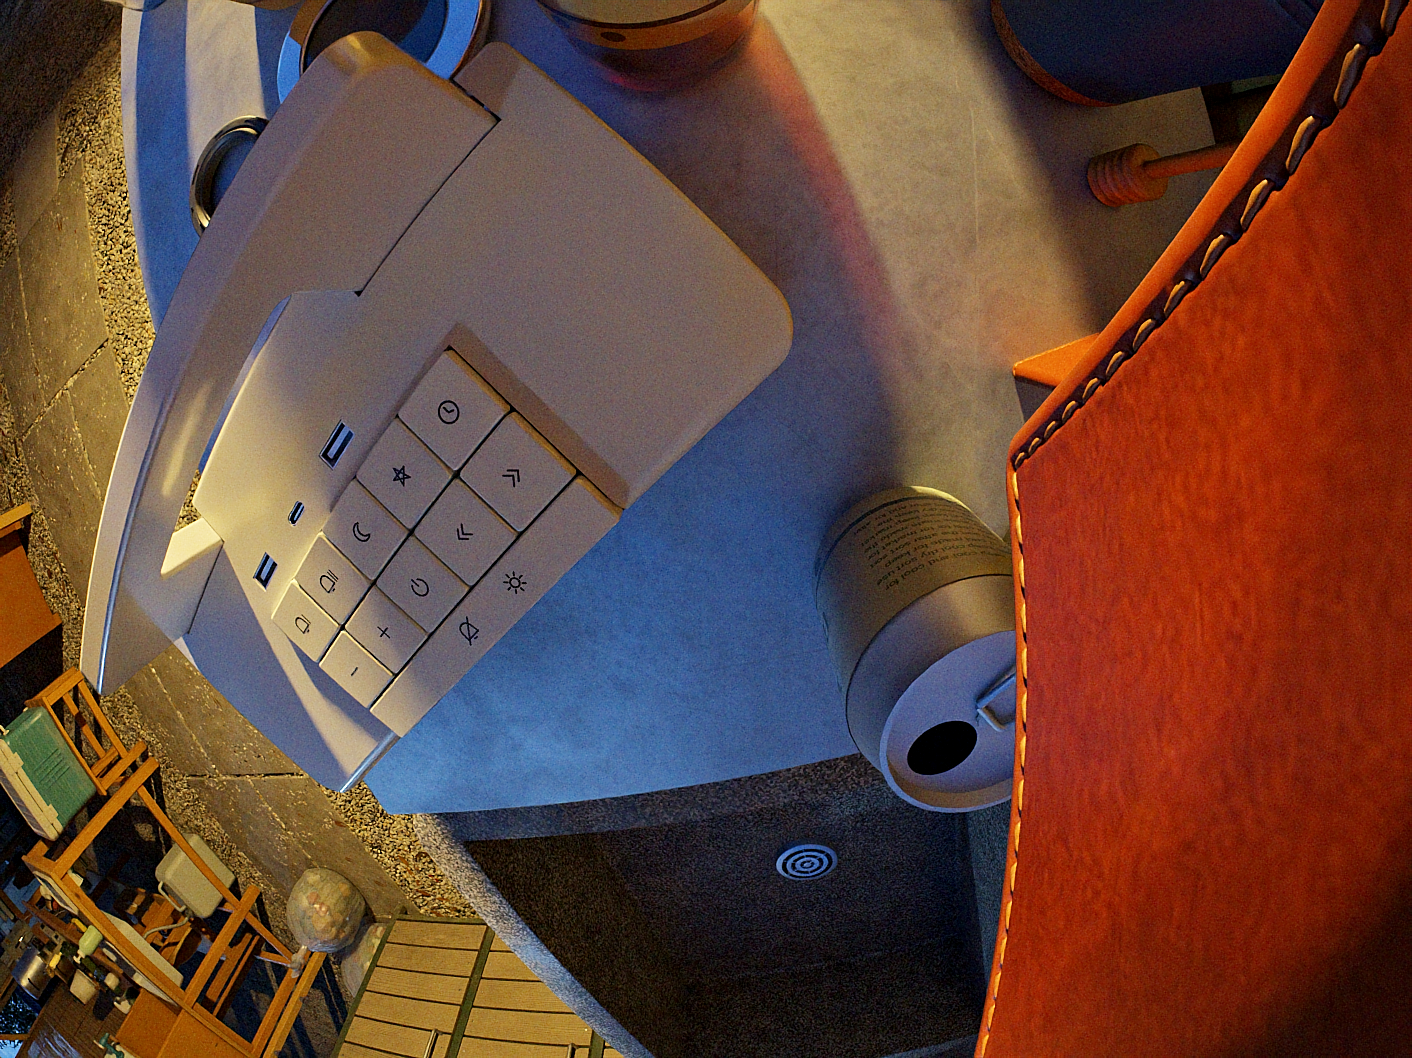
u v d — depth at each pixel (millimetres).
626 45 118
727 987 684
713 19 111
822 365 191
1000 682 126
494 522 139
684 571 220
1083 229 167
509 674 241
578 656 236
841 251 177
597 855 579
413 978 1392
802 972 678
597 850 583
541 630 232
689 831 575
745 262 118
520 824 361
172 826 1536
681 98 159
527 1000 1298
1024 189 164
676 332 124
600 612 228
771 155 166
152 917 1626
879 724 129
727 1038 608
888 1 141
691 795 343
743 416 198
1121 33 90
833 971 667
